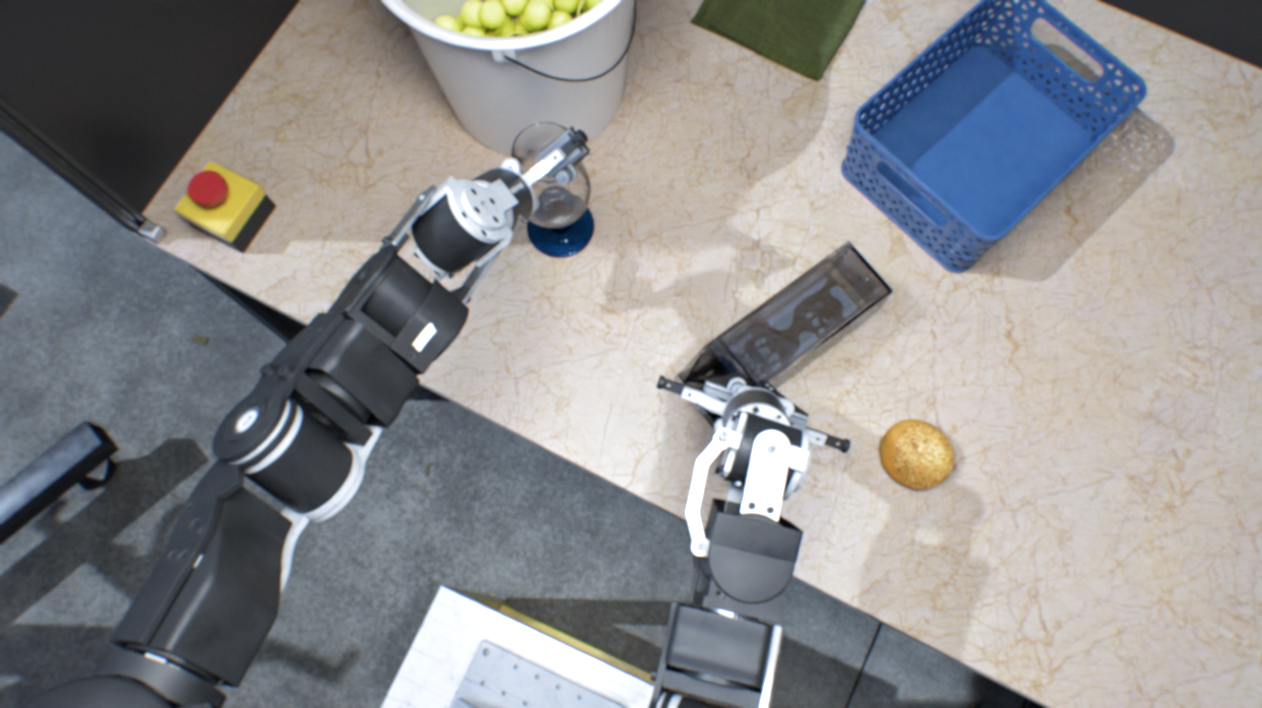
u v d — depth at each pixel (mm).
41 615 1652
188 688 516
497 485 1726
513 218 766
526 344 1012
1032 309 1027
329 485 624
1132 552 949
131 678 510
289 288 1030
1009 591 937
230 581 548
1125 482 970
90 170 954
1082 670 914
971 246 1042
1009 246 1049
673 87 1108
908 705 1616
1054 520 958
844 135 1090
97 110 927
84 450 1591
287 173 1072
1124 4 1134
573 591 1671
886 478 970
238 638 548
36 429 1753
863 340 1015
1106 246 1050
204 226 998
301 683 1621
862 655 1640
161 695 550
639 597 1668
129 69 941
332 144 1084
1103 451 980
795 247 1047
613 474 970
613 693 1176
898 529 955
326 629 1649
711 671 649
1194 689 909
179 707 561
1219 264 1044
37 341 1805
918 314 1024
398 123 1092
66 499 1714
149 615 530
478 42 819
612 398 994
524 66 842
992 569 943
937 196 941
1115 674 913
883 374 1004
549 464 1739
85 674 1623
